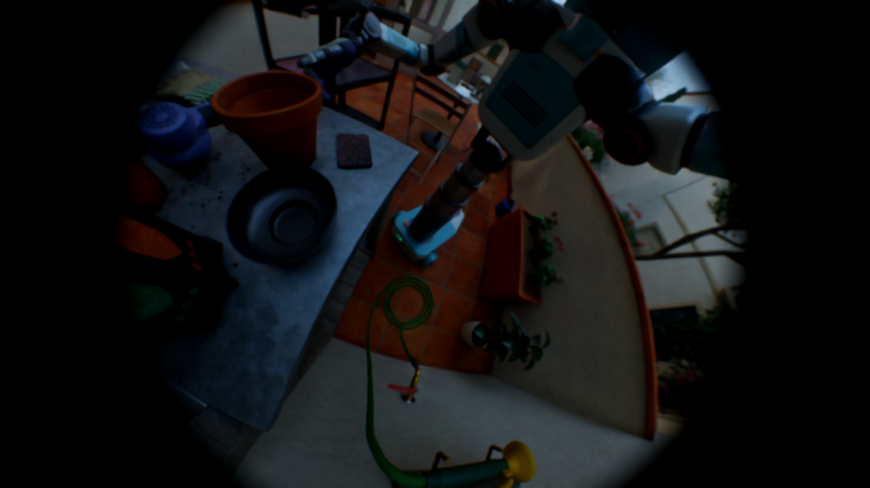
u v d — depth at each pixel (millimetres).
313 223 188
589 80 144
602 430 266
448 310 1113
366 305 909
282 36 749
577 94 175
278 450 100
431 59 389
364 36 211
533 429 316
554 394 547
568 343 645
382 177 266
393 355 822
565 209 1071
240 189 118
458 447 227
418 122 1845
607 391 370
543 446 233
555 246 1037
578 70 152
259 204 147
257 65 763
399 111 1789
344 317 830
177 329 58
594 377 447
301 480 78
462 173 509
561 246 932
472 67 3386
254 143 122
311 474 91
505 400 543
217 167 145
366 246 820
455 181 536
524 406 492
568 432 285
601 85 136
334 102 640
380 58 2244
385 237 1120
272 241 148
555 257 999
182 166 102
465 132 2262
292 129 133
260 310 131
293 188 174
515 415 408
